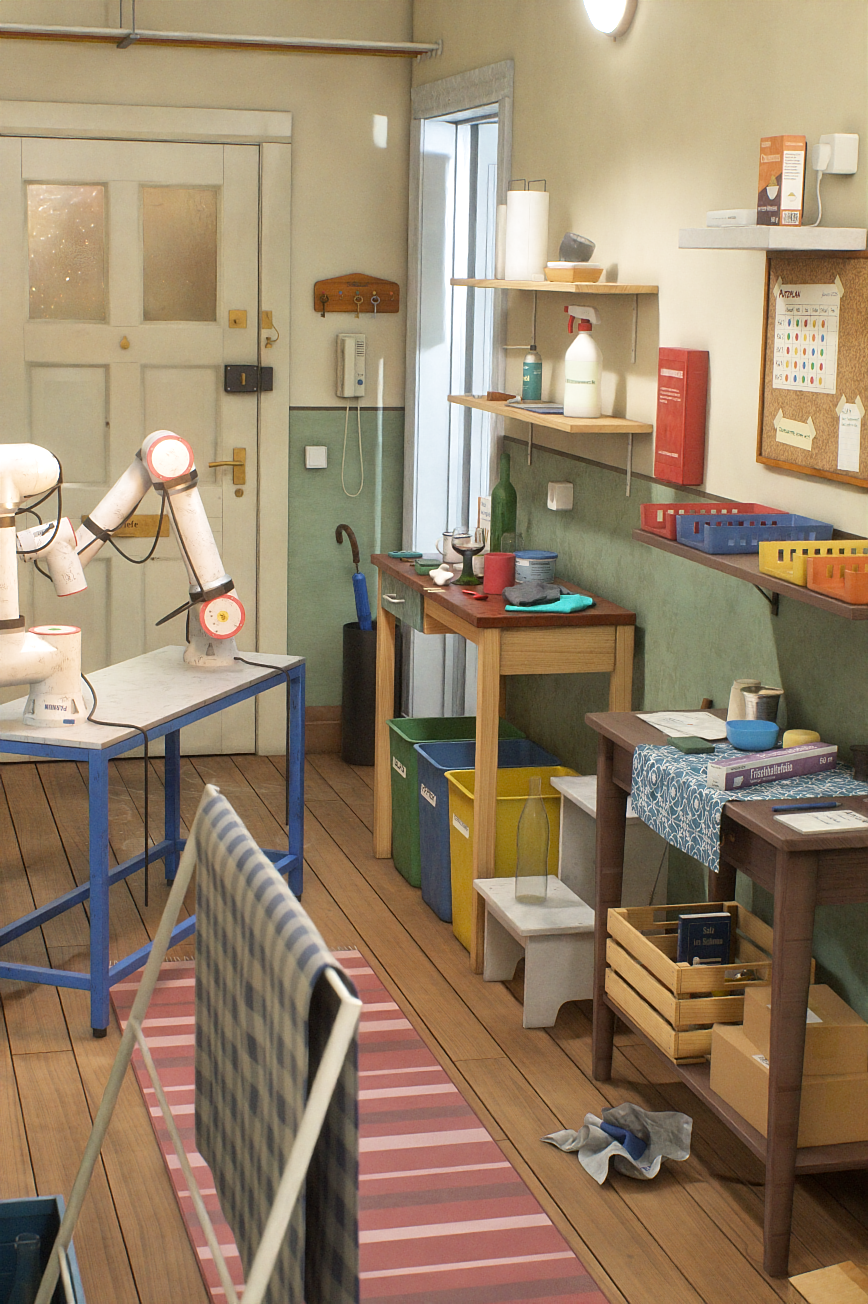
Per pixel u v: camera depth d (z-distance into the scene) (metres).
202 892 1.924
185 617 7.403
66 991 5.078
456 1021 4.932
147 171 7.096
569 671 5.191
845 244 3.988
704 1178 4.108
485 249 7.169
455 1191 4.013
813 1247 3.829
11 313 7.065
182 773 7.255
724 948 4.490
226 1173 1.839
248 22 7.092
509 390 6.247
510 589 5.304
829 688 4.208
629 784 4.351
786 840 3.531
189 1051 4.693
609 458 5.421
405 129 7.290
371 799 6.958
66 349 7.132
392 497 7.510
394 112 7.270
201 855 1.922
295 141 7.202
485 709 5.143
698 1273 3.719
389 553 6.088
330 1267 1.574
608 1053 4.581
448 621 5.451
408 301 7.292
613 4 5.158
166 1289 3.621
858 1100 3.784
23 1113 4.352
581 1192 4.035
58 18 6.937
